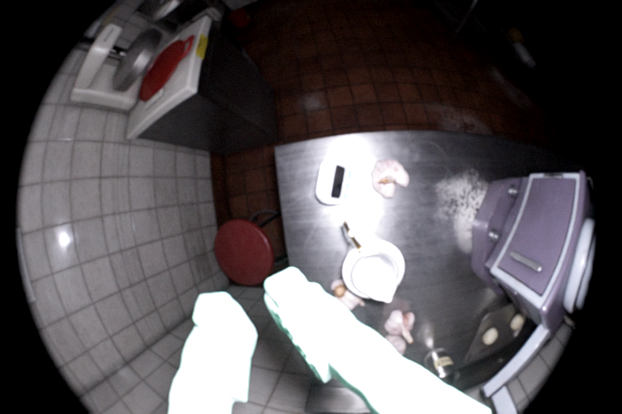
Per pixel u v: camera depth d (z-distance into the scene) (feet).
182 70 1.162
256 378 1.403
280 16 3.095
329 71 3.207
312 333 0.166
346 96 3.239
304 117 3.506
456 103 2.620
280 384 1.330
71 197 0.801
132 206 1.810
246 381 0.165
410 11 2.162
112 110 1.193
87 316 0.771
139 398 0.623
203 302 0.198
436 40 2.282
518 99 1.759
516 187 0.526
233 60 1.868
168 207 2.508
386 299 0.651
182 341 1.865
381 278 0.801
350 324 0.173
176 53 1.140
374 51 2.860
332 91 3.283
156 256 2.175
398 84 2.917
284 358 1.725
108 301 1.182
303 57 3.260
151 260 2.068
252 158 3.889
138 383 0.825
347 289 0.876
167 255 2.397
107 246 1.350
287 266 4.054
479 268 0.712
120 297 1.392
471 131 2.644
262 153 3.821
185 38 1.111
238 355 0.179
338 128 3.393
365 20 2.657
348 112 3.292
